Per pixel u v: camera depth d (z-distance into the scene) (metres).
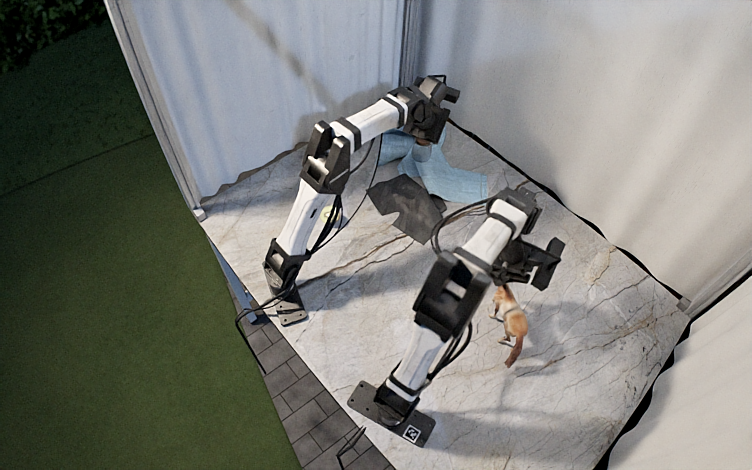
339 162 0.878
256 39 1.084
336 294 1.124
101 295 1.951
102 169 2.472
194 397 1.683
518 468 0.862
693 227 0.985
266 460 1.546
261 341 1.840
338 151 0.859
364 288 1.137
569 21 0.984
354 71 1.406
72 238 2.152
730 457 0.437
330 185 0.906
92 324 1.855
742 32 0.664
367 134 0.923
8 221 2.215
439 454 0.886
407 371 0.777
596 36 0.948
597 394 0.959
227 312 1.927
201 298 1.966
